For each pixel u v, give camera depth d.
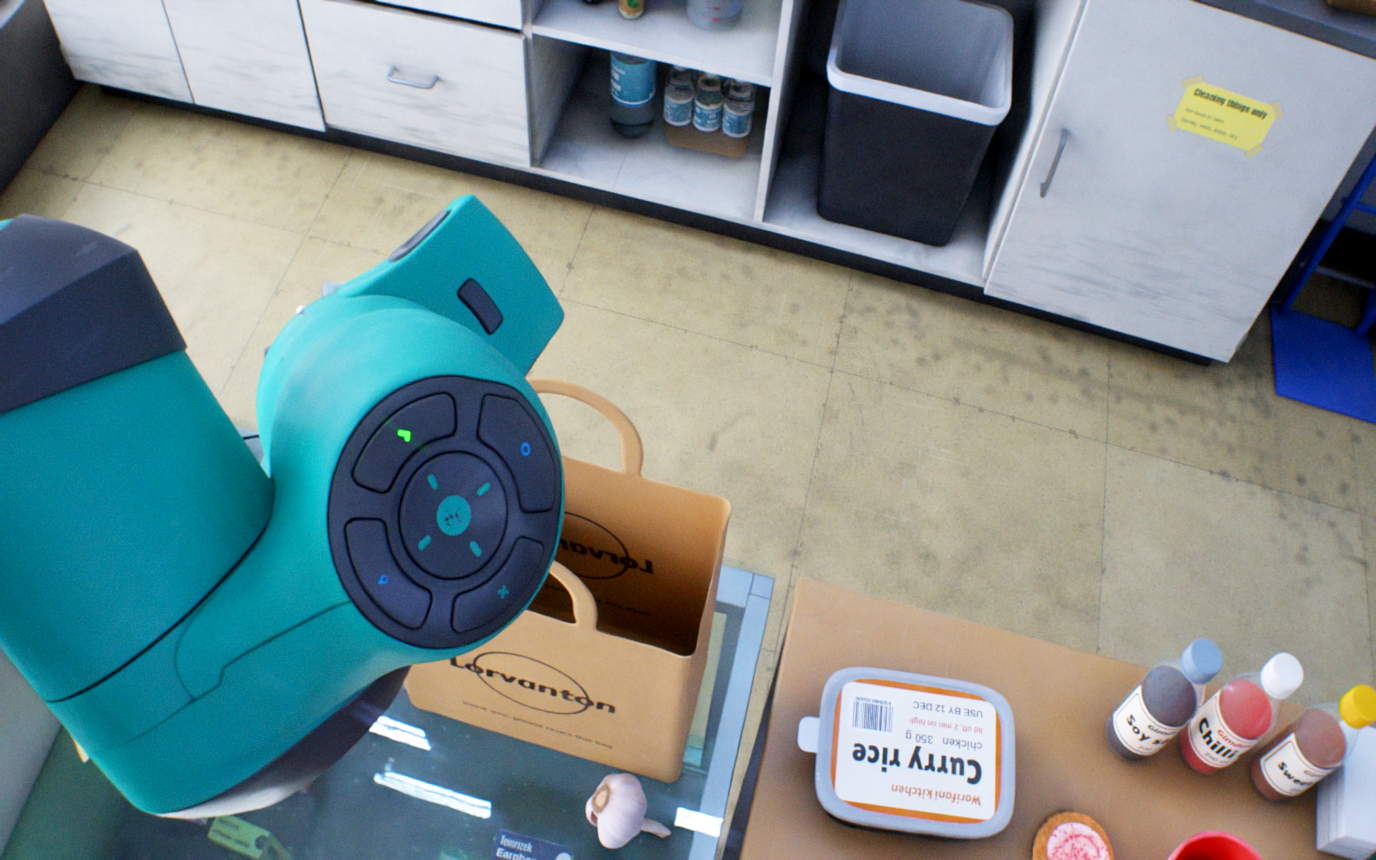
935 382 2.345
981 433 2.288
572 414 2.232
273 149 2.547
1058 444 2.290
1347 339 2.510
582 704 0.868
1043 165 2.052
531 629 0.782
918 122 2.117
